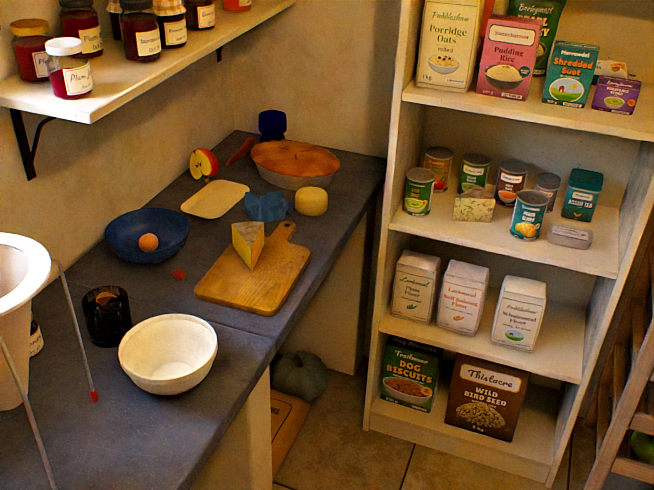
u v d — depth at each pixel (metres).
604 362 2.081
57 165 1.373
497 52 1.443
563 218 1.742
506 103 1.467
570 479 2.021
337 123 1.976
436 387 2.089
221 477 1.529
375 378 2.053
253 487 1.513
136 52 1.265
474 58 1.473
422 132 1.867
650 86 1.584
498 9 1.639
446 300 1.834
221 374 1.217
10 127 1.230
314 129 2.015
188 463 1.053
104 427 1.108
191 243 1.569
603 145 1.721
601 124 1.385
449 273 1.793
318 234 1.617
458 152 1.875
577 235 1.629
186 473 1.038
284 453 1.983
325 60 1.884
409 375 2.034
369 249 2.117
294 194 1.777
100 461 1.051
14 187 1.273
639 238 1.480
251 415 1.384
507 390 1.895
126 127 1.569
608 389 2.067
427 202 1.707
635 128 1.373
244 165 1.907
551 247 1.629
